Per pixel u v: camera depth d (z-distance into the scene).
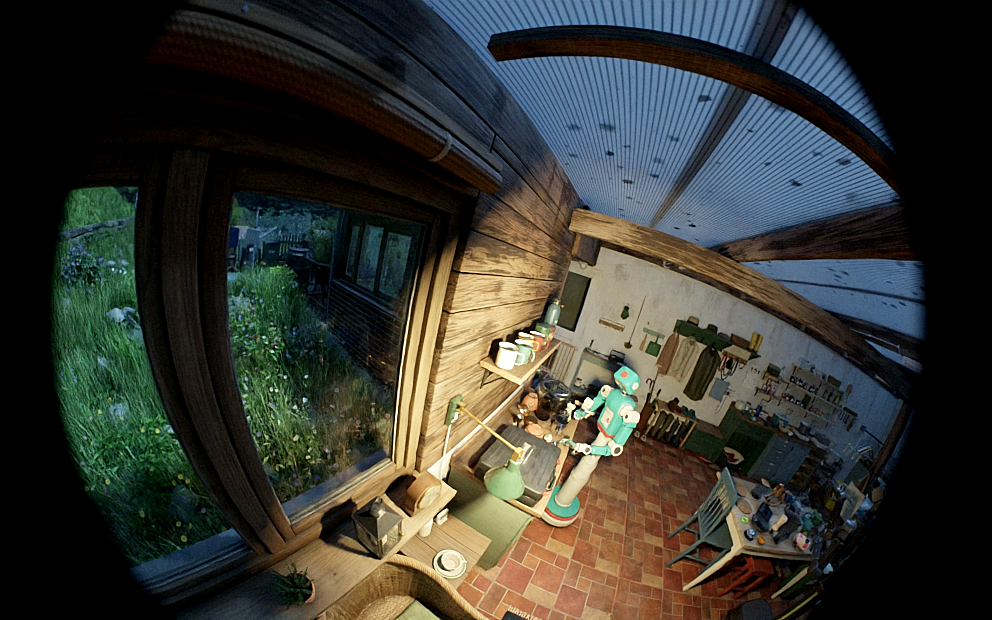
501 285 0.923
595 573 1.145
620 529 1.551
